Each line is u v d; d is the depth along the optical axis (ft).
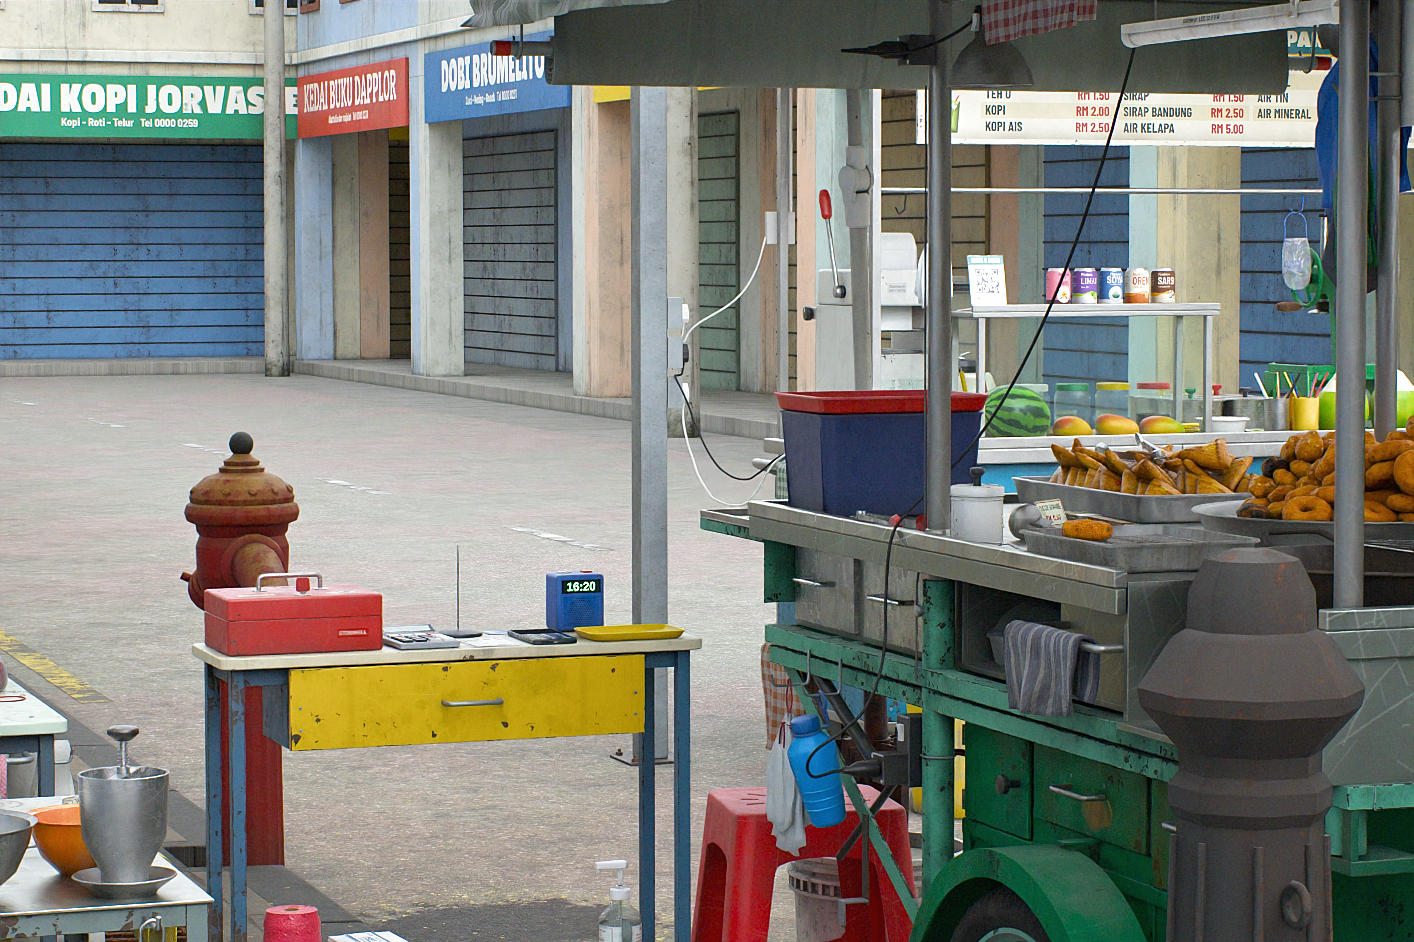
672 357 31.810
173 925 13.000
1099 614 15.422
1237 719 10.054
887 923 19.107
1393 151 17.493
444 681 18.182
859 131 20.176
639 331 31.715
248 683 17.937
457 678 18.206
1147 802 15.025
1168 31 15.836
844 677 17.817
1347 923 14.219
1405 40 17.486
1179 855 10.355
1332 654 10.238
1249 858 10.164
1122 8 20.185
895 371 31.223
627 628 18.929
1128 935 14.792
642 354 31.718
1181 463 18.414
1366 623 13.126
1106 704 15.379
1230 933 10.195
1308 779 10.201
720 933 20.044
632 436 31.967
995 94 30.064
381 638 18.171
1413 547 14.502
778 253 31.847
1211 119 30.805
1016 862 15.173
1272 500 16.810
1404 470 16.126
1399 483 16.149
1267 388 33.351
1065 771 15.748
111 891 12.993
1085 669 15.001
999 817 16.411
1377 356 17.587
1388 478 16.301
